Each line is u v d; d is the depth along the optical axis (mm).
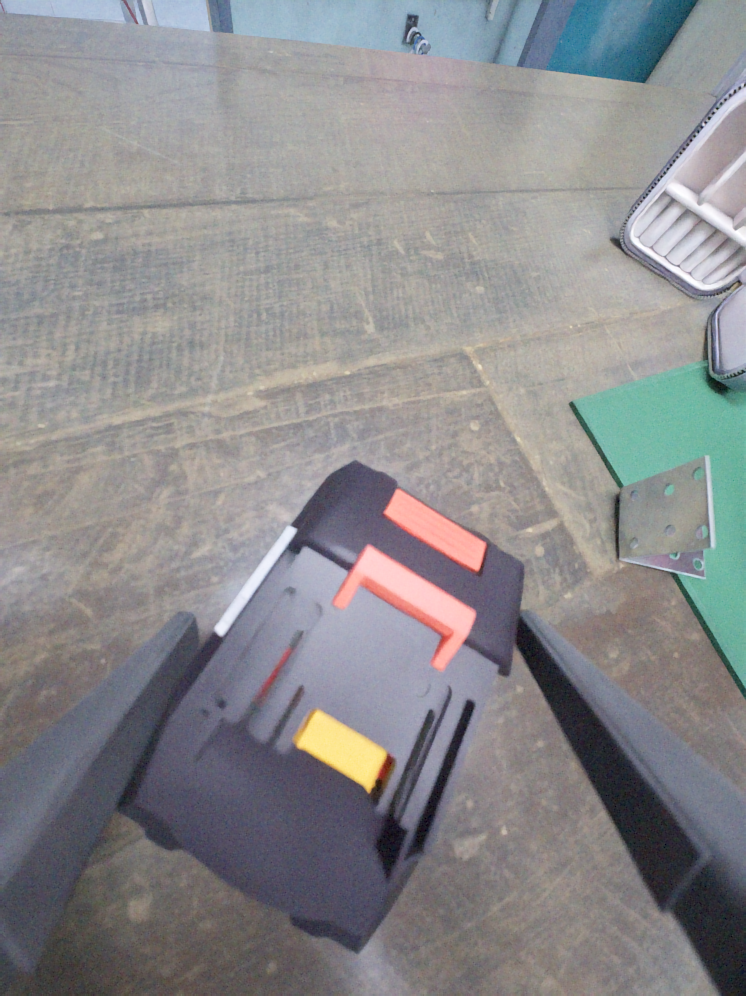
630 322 244
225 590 132
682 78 1645
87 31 220
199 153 205
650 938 126
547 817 131
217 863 72
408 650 80
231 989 99
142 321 161
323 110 246
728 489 206
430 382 187
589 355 223
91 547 127
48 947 93
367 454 165
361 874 74
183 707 79
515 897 121
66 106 194
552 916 121
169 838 74
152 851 105
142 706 67
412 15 1195
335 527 84
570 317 231
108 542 129
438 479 169
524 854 126
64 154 183
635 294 257
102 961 95
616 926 125
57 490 131
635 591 173
